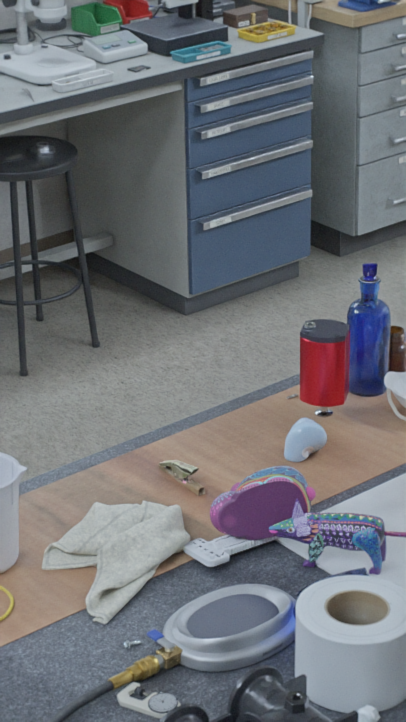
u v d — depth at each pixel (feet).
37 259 17.886
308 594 7.109
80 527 8.226
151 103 17.628
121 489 8.616
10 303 16.876
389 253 19.800
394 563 7.925
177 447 9.006
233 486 8.423
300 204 18.639
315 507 8.426
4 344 17.733
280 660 7.277
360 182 19.109
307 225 18.815
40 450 15.634
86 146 18.819
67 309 18.518
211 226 17.735
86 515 8.312
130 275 18.923
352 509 8.375
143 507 8.258
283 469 8.092
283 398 9.499
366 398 9.480
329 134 19.238
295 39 17.694
